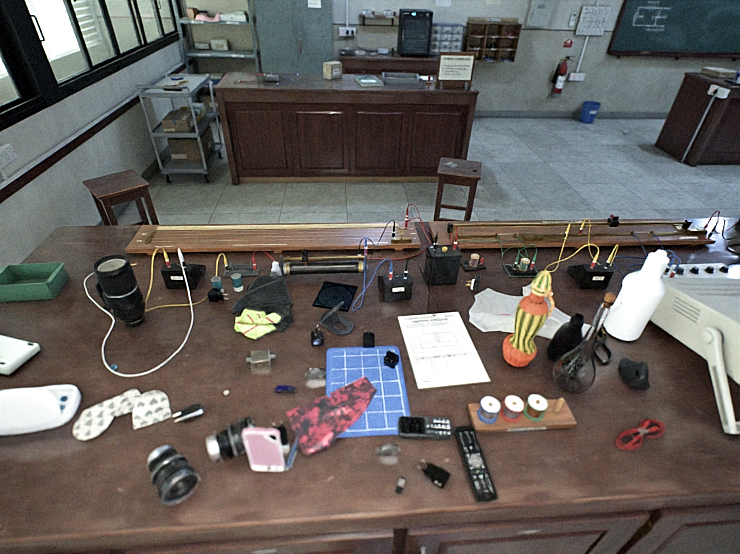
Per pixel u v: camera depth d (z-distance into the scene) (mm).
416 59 5327
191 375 1175
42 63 2729
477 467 960
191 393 1126
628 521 1031
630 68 6132
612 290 1549
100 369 1182
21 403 966
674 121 5242
